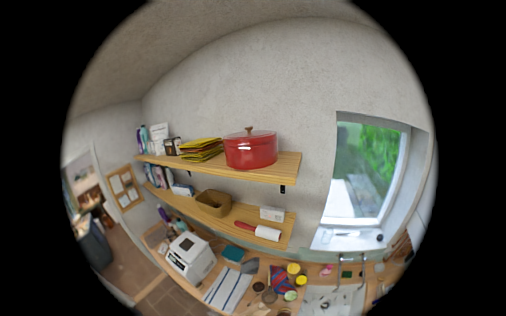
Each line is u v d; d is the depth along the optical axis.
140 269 1.064
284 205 0.624
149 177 1.001
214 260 0.793
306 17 0.239
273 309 0.417
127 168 0.917
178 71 0.613
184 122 0.732
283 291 0.537
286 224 0.543
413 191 0.242
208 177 0.800
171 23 0.207
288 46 0.348
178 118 0.747
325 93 0.371
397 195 0.413
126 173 0.904
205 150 0.504
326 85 0.356
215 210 0.583
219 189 0.794
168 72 0.654
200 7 0.174
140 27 0.128
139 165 1.064
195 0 0.127
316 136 0.447
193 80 0.592
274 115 0.492
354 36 0.187
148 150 0.838
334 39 0.247
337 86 0.337
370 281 0.300
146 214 1.115
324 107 0.393
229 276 0.704
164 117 0.822
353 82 0.297
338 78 0.321
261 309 0.296
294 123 0.469
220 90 0.550
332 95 0.361
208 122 0.647
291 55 0.362
